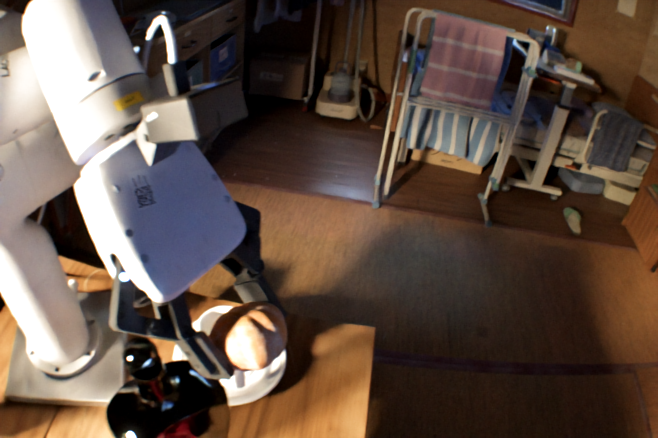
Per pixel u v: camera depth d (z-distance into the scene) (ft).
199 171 0.944
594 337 4.862
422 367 4.441
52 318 1.334
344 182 7.221
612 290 5.658
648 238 6.186
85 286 1.959
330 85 9.291
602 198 7.984
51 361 1.440
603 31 8.155
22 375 1.387
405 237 6.237
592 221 7.188
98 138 0.762
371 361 1.855
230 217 0.986
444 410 3.997
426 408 4.013
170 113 0.661
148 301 0.919
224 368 0.872
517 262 6.021
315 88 10.340
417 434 3.757
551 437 3.665
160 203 0.837
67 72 0.722
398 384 4.244
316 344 1.904
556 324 5.049
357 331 1.989
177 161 0.897
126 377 1.598
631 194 7.763
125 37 0.824
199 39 5.937
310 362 1.819
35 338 1.337
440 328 4.917
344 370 1.803
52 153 1.147
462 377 4.351
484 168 8.230
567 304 5.365
